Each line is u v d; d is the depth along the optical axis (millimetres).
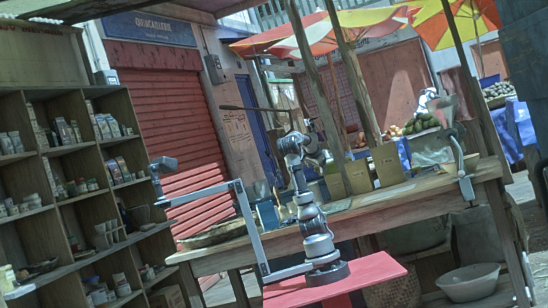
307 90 14479
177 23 8067
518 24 908
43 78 5210
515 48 943
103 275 5052
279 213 3496
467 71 3635
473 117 7785
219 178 8279
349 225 3202
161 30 7562
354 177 3704
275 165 10300
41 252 4338
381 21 6588
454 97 3019
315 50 7838
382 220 3167
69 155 5037
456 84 7797
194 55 8413
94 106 5748
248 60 10075
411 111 13951
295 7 3855
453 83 7818
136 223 5459
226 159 8605
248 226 2828
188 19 8402
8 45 4892
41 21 5394
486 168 3181
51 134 4551
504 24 1005
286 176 4429
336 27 5219
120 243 4814
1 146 4083
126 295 4857
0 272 3681
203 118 8347
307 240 2848
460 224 3781
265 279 2826
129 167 5720
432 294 3629
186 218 7118
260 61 7166
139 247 5757
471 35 12315
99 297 4572
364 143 9277
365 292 3409
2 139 4081
